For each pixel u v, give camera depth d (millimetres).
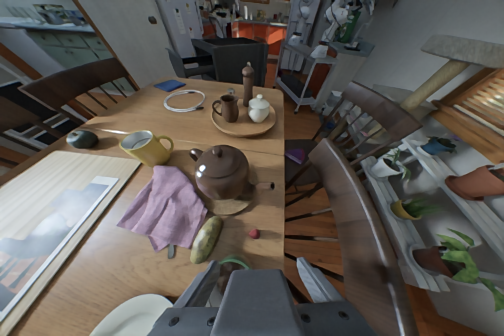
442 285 493
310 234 935
